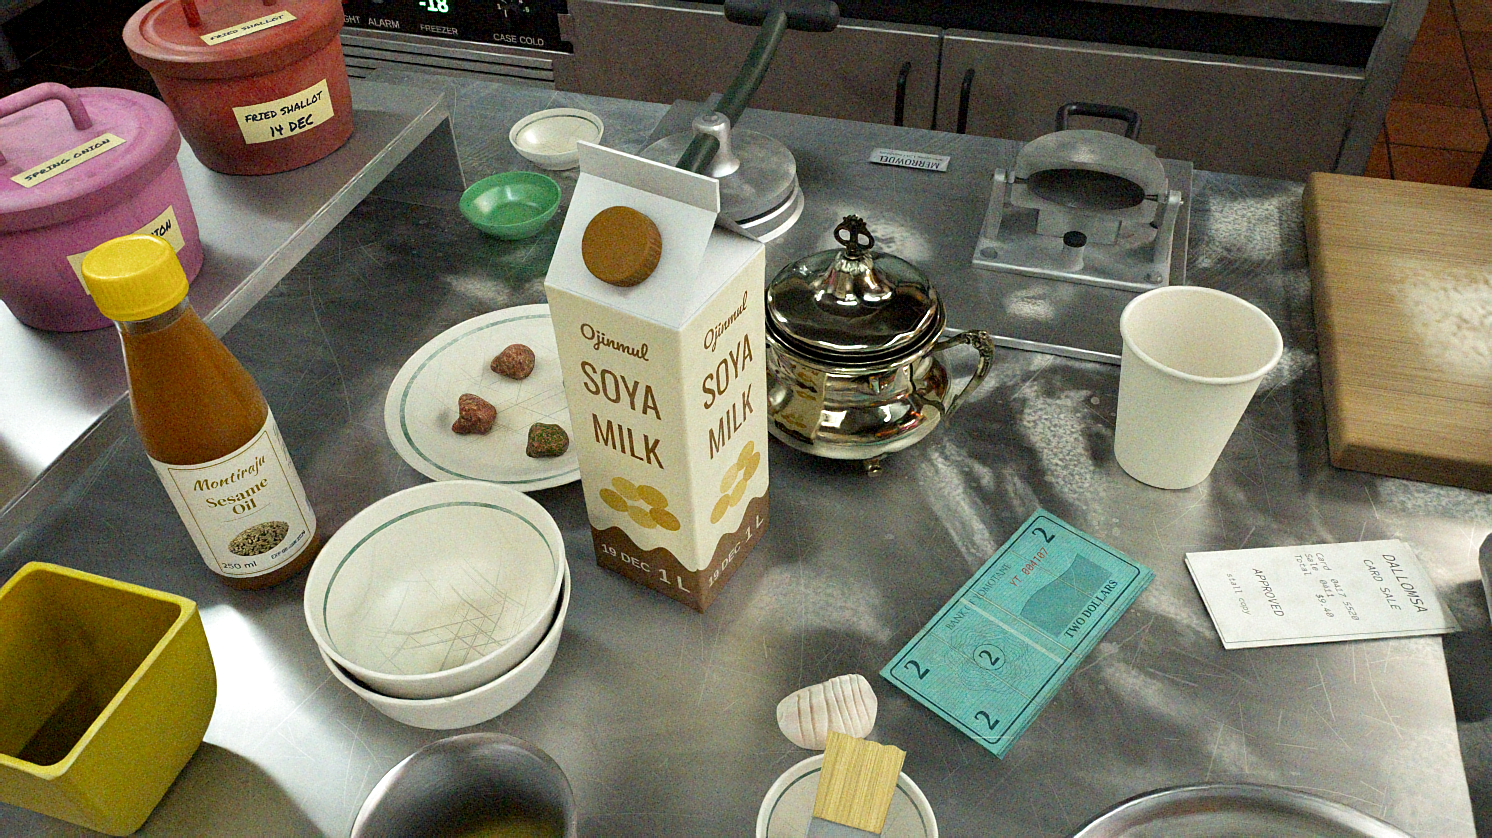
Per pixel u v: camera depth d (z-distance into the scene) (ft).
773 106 6.718
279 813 1.688
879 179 2.863
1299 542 1.997
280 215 2.362
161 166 2.011
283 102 2.378
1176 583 1.941
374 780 1.721
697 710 1.790
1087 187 2.586
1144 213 2.504
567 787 1.345
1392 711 1.750
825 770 1.567
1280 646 1.842
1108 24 5.961
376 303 2.598
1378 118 5.748
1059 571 1.949
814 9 2.991
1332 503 2.061
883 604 1.929
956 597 1.916
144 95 2.146
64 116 2.099
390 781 1.365
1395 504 2.054
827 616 1.914
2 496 1.793
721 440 1.738
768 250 2.653
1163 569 1.963
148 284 1.603
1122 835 1.482
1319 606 1.888
